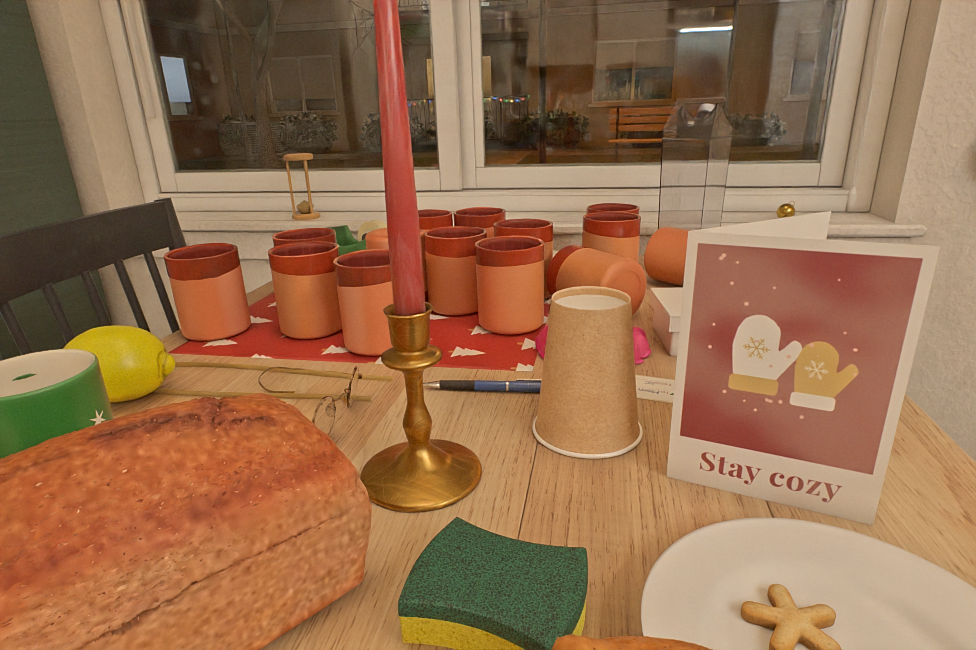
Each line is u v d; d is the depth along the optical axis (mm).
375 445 483
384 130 351
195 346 700
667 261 835
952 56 898
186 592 263
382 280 622
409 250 373
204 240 1235
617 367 443
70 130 1215
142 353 548
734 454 402
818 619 294
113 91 1260
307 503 297
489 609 288
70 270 801
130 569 248
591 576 343
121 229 887
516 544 330
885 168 1033
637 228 822
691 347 391
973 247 983
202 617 271
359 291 623
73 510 246
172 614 261
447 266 745
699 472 418
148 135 1307
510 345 673
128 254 902
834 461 373
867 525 376
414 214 369
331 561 316
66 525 242
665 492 414
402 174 358
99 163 1232
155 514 258
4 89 1088
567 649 169
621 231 809
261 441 300
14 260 720
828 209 1095
